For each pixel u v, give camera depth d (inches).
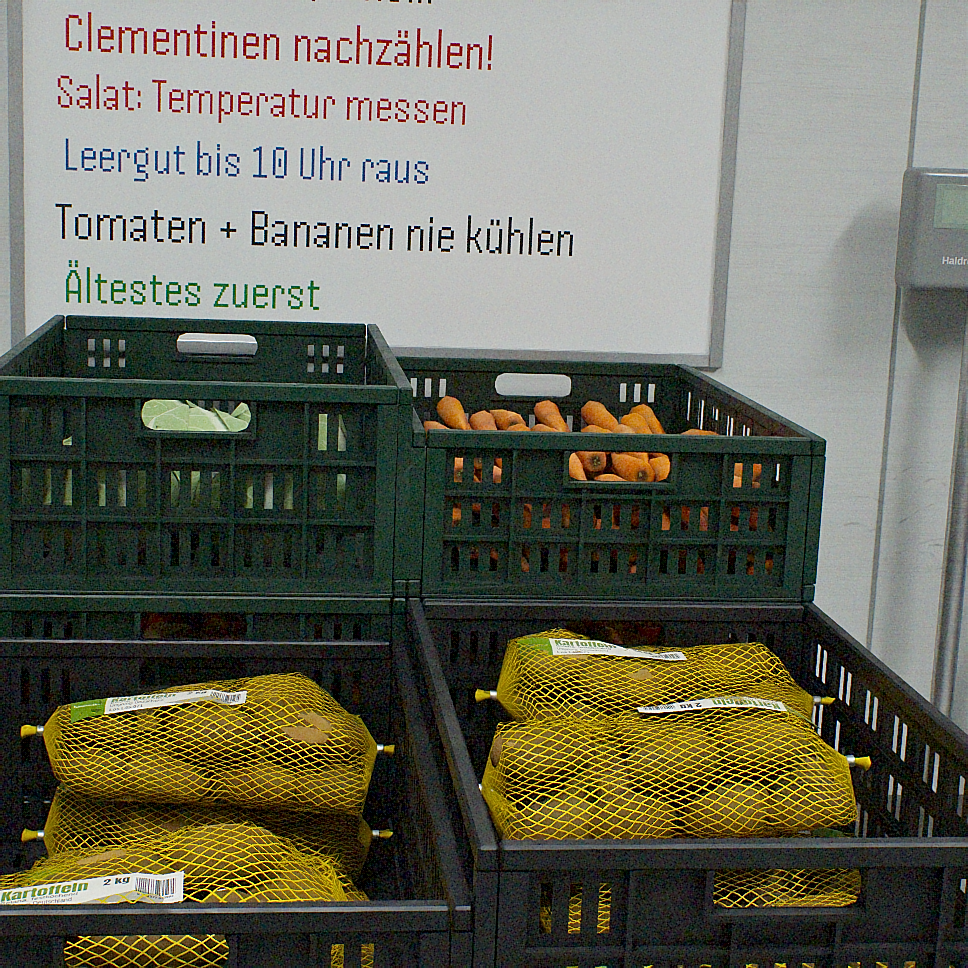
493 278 89.03
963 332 92.55
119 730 58.75
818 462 65.91
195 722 57.92
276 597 64.60
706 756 51.87
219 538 64.31
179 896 43.96
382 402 63.62
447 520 65.16
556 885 42.86
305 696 62.01
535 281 89.30
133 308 87.30
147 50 84.98
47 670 64.21
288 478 64.99
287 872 48.26
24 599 63.49
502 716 65.94
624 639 80.60
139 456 63.37
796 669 66.79
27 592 63.49
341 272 88.11
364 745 60.33
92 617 64.30
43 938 41.69
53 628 64.21
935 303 92.07
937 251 86.87
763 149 89.46
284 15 85.38
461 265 88.72
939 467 93.86
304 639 64.81
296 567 64.85
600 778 53.67
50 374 80.54
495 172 88.00
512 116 87.56
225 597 64.36
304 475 63.86
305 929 41.97
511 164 88.02
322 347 86.20
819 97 89.26
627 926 42.90
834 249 90.89
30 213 85.84
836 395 92.44
